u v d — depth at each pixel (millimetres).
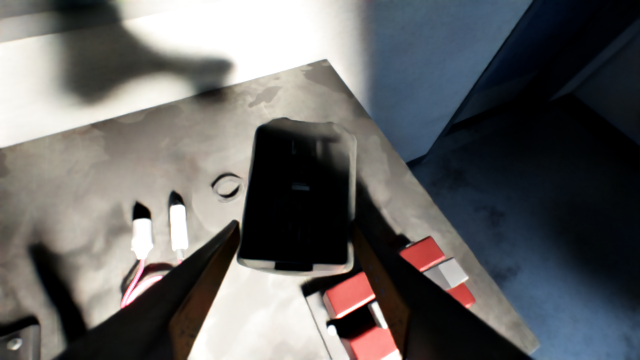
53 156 439
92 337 68
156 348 69
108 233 381
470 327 75
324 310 332
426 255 287
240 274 363
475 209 1432
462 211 1423
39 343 313
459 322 77
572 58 1481
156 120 486
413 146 1295
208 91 528
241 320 336
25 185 411
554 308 1207
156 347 69
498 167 1576
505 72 1433
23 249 365
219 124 488
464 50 824
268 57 534
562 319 1186
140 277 355
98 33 380
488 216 1416
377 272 115
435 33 700
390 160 467
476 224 1390
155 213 399
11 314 328
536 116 1797
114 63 420
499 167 1576
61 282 348
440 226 411
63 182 417
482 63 940
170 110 499
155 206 405
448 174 1534
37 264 357
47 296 339
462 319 79
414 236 401
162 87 486
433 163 1567
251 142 472
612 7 1277
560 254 1332
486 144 1658
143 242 355
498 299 363
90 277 352
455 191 1481
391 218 414
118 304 338
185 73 484
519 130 1728
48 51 372
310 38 542
